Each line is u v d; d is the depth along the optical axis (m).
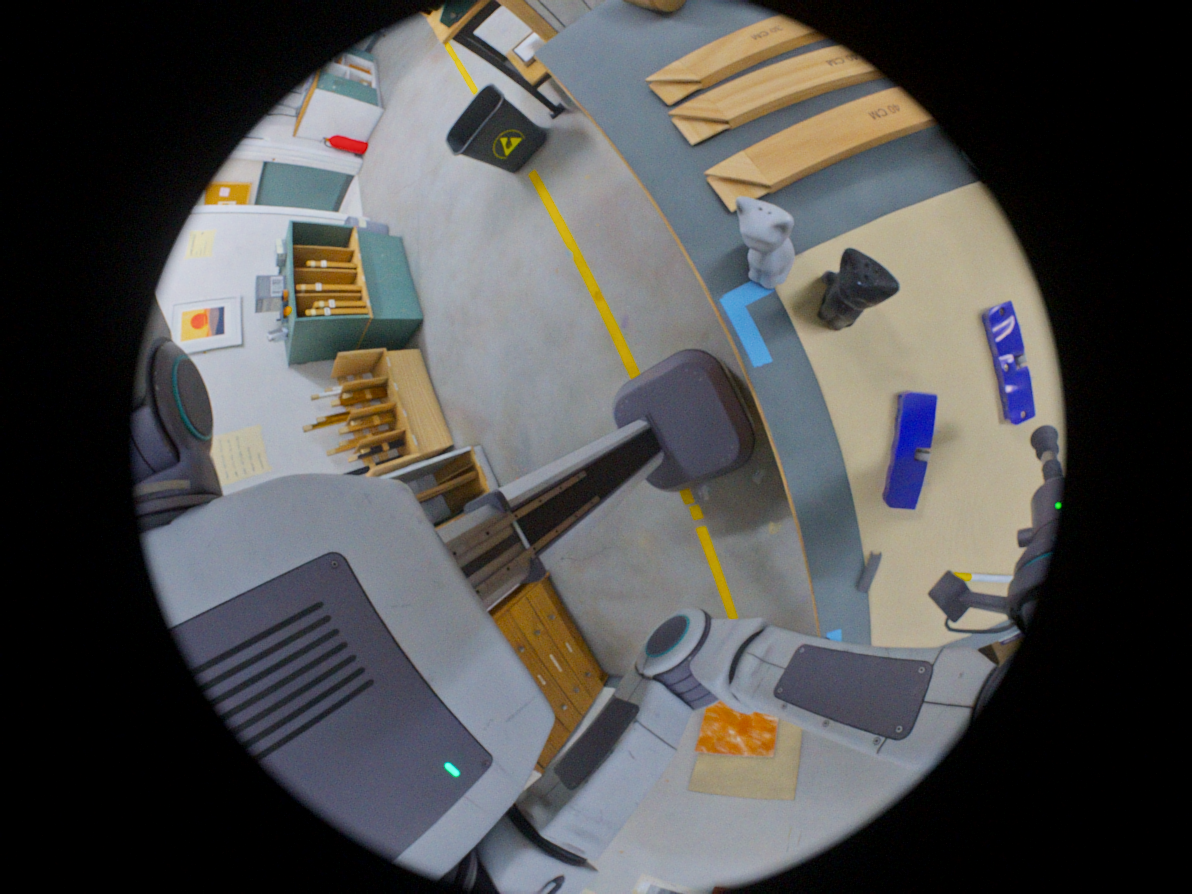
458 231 1.537
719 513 1.233
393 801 0.074
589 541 1.624
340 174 1.990
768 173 0.184
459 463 1.866
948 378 0.165
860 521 0.235
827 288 0.193
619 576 1.589
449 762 0.109
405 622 0.137
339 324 1.380
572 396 1.439
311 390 1.490
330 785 0.058
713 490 1.222
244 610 0.076
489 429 1.784
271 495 0.118
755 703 0.159
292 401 1.370
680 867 0.482
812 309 0.218
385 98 1.640
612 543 1.550
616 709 0.234
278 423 1.272
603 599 1.698
